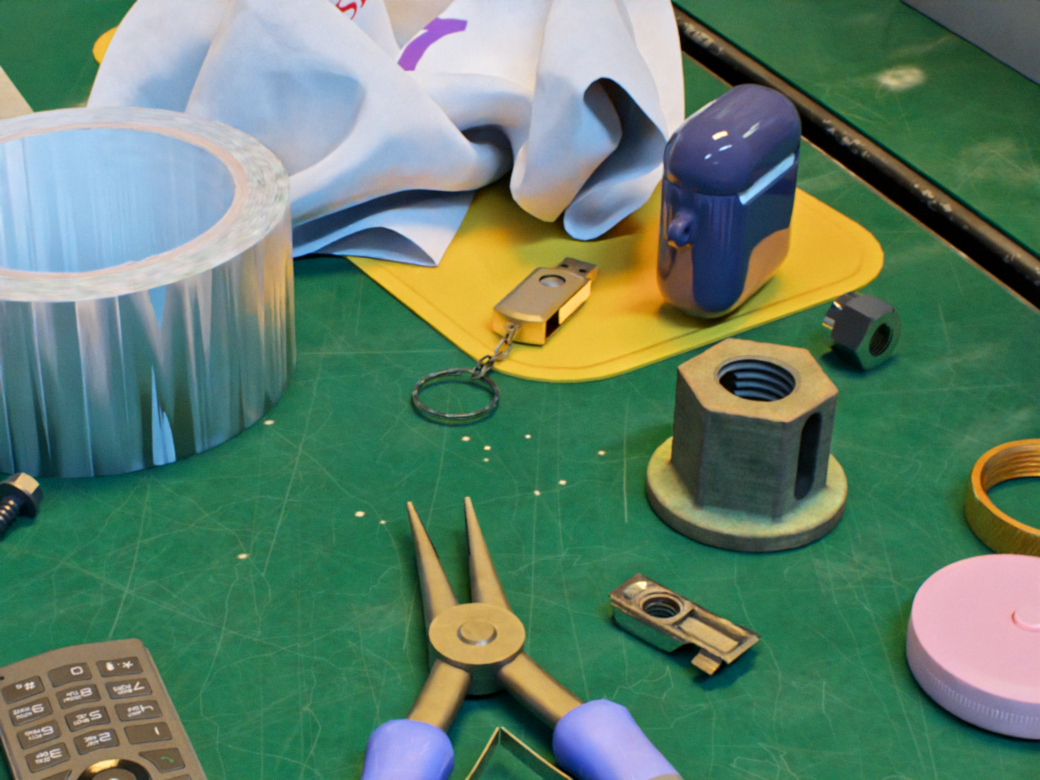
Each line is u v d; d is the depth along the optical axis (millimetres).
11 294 475
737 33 716
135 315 478
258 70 576
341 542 478
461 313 558
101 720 418
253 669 442
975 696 418
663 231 539
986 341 548
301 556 474
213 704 433
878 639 447
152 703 422
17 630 453
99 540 479
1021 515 484
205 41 623
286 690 436
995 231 602
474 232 595
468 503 475
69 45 713
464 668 427
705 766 416
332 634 451
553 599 460
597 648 446
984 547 474
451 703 419
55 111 555
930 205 620
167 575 468
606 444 509
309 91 571
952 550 473
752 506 474
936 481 495
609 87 627
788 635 449
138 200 557
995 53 700
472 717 429
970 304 564
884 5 739
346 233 579
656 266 549
